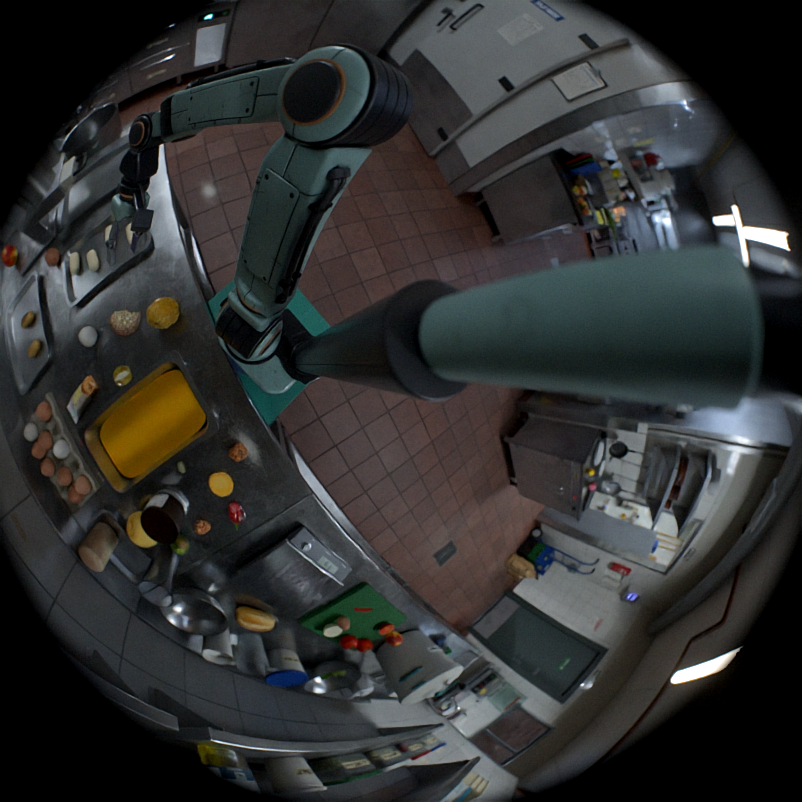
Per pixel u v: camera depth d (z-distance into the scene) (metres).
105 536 0.232
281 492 0.512
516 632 2.325
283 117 0.073
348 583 0.618
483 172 1.402
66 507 0.184
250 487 0.475
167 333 0.361
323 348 0.181
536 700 1.095
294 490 0.528
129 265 0.284
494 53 0.515
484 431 2.132
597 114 0.513
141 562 0.304
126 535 0.285
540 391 2.307
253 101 0.069
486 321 0.059
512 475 2.473
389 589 0.700
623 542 1.907
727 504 0.590
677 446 1.014
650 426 1.215
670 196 1.221
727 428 0.650
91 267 0.209
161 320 0.310
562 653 1.640
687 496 0.975
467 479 2.088
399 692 0.484
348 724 0.387
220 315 0.252
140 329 0.325
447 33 0.492
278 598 0.466
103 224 0.204
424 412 1.773
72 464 0.215
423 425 1.781
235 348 0.278
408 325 0.092
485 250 1.970
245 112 0.076
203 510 0.416
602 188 1.230
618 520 2.205
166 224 0.313
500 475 2.350
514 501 2.585
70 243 0.155
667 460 1.044
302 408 1.348
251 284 0.199
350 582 0.621
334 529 0.585
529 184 1.356
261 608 0.479
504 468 2.369
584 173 1.209
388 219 1.486
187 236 0.753
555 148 0.984
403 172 1.493
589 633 1.646
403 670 0.567
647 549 1.595
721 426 0.703
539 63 0.425
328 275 1.342
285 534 0.519
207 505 0.422
